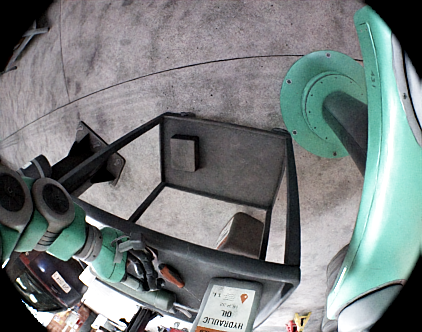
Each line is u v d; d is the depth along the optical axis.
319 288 1.504
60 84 1.289
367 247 0.198
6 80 1.567
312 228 1.223
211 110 1.073
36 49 1.191
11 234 0.111
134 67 1.070
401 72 0.100
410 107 0.109
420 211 0.143
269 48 0.835
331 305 0.302
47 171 0.959
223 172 1.025
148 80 1.088
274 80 0.905
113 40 1.013
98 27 0.984
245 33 0.831
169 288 0.463
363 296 0.238
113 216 0.374
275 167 0.932
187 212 1.465
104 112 1.281
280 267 0.301
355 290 0.235
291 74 0.825
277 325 2.107
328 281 1.183
